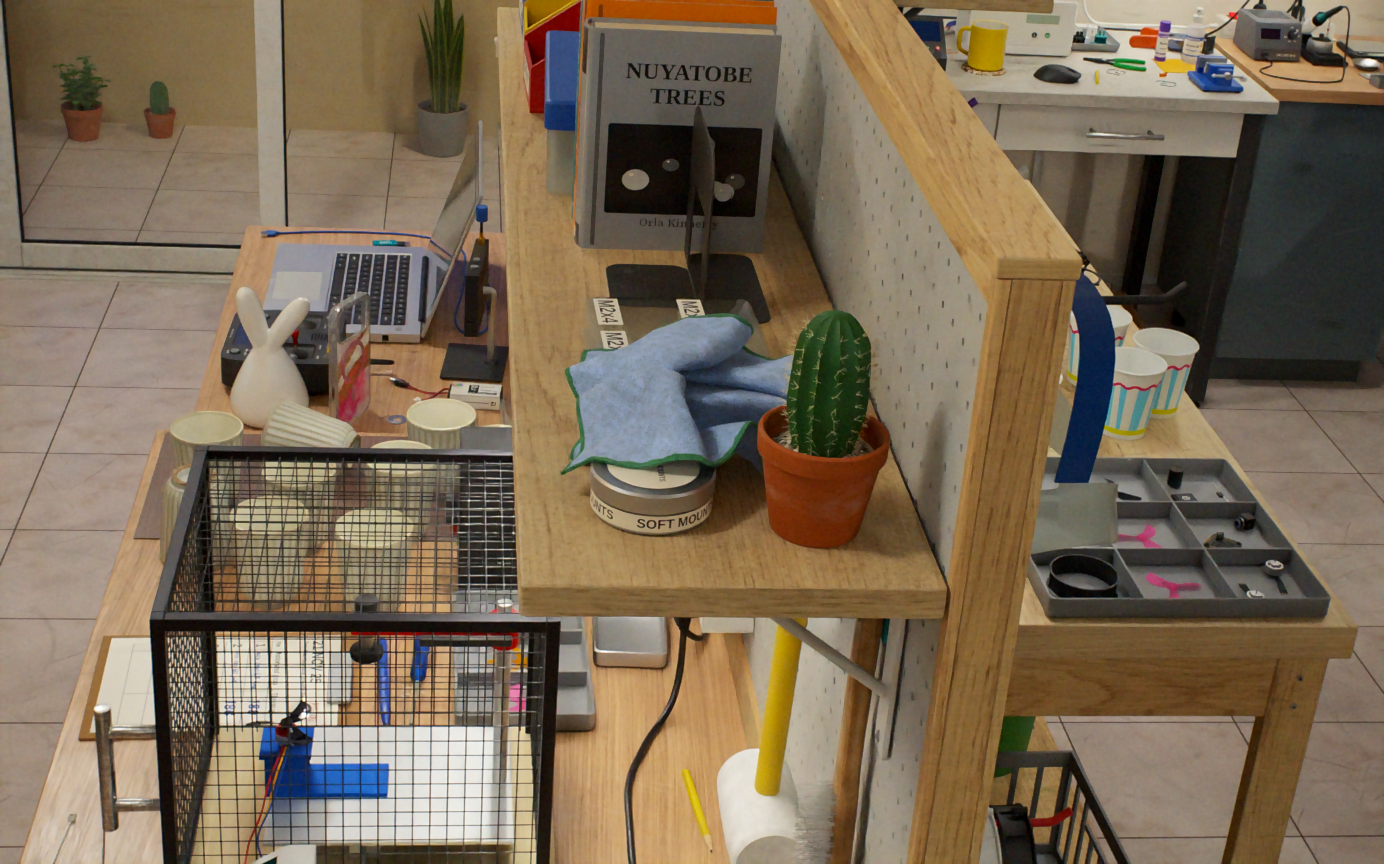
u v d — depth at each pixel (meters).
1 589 3.471
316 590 1.935
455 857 1.553
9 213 4.670
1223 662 2.022
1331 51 4.502
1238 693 2.042
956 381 1.052
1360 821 3.142
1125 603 1.986
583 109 1.409
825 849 1.271
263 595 1.880
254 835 1.560
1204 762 3.258
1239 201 4.290
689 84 1.404
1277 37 4.449
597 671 1.842
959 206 1.040
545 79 1.568
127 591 1.909
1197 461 2.284
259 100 4.571
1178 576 2.074
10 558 3.566
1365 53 4.521
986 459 1.014
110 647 1.814
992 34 4.162
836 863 1.262
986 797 1.111
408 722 1.748
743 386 1.164
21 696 3.190
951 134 1.137
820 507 1.058
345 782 1.558
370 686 1.794
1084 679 2.014
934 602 1.050
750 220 1.454
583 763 1.712
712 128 1.420
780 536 1.082
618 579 1.031
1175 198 4.853
